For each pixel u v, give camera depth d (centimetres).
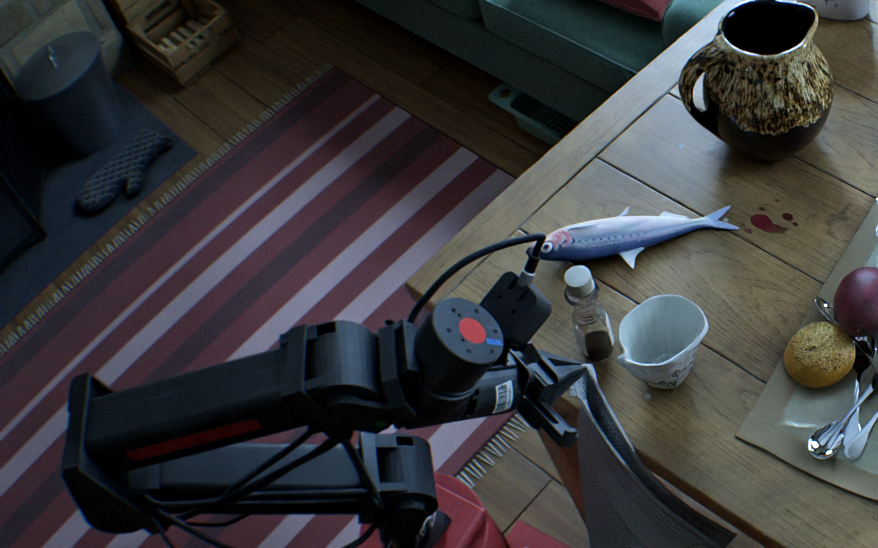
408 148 231.0
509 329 78.8
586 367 92.8
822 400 104.5
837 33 140.7
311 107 240.4
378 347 76.4
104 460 66.9
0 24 210.1
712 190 122.3
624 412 103.3
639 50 188.5
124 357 192.6
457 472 179.6
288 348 70.4
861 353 107.0
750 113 115.4
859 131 128.6
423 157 229.1
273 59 253.5
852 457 99.1
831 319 109.3
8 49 215.5
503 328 79.0
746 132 117.2
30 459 175.6
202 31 243.5
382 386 71.4
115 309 200.5
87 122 223.9
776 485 98.5
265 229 215.4
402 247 212.4
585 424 100.2
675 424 102.6
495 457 182.3
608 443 97.4
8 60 216.8
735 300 112.3
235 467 77.1
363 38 257.8
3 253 210.2
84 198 218.0
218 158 230.4
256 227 215.7
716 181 123.2
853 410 101.8
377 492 75.0
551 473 180.6
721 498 97.5
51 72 212.9
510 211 120.1
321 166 227.5
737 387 105.4
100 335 195.9
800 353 103.6
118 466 68.0
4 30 211.9
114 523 70.8
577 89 207.0
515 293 79.8
